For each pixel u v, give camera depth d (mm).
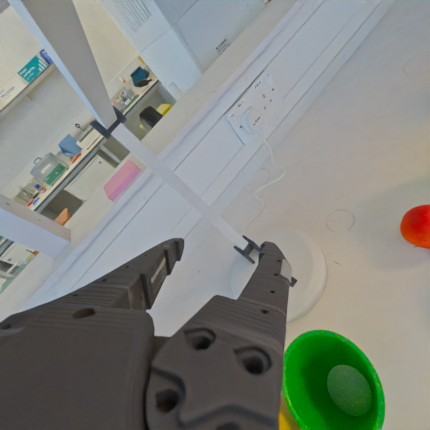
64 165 2437
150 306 88
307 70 577
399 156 392
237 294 395
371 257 328
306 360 246
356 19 610
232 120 493
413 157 377
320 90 624
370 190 387
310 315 331
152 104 3215
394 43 569
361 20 622
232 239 377
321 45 575
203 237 564
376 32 640
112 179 455
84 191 2485
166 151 417
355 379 260
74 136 2810
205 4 652
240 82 485
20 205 407
